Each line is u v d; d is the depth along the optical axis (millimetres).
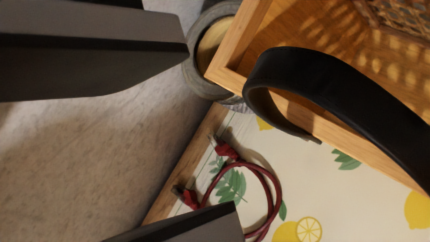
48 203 497
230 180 546
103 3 80
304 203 500
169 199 580
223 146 544
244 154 544
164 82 531
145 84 513
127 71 87
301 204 501
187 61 475
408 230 448
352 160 486
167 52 83
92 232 563
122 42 75
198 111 594
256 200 526
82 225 546
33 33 63
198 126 608
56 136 465
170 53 84
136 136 540
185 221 74
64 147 478
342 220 478
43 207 495
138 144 548
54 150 471
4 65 66
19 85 76
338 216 481
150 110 536
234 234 82
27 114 433
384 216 461
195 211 89
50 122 453
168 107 554
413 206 450
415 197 451
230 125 561
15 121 428
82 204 531
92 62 76
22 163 453
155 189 607
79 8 70
